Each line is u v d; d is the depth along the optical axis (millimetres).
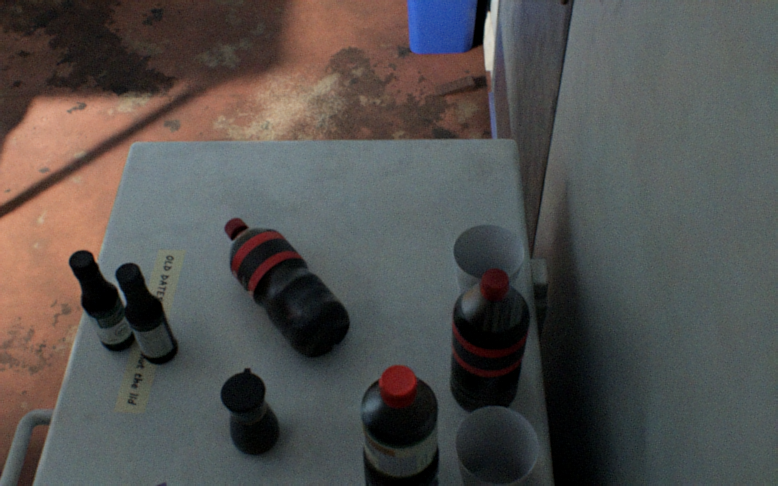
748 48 625
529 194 1834
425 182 1318
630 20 968
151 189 1323
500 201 1289
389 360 1122
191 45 2896
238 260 1143
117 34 2943
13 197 2482
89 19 3000
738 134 645
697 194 740
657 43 860
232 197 1309
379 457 848
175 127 2648
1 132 2654
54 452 1053
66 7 3047
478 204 1287
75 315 2218
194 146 1380
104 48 2898
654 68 871
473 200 1292
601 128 1121
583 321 1248
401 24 2937
